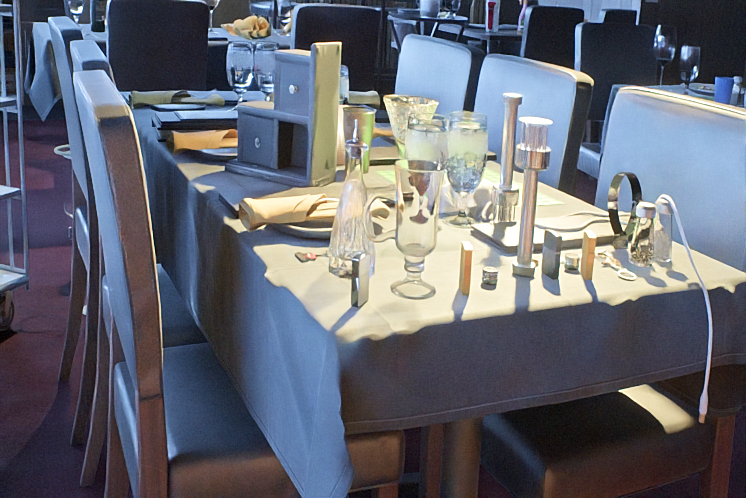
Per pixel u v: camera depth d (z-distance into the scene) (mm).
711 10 5566
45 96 4046
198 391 1675
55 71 4038
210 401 1640
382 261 1424
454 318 1226
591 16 6990
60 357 3084
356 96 2734
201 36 3938
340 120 2031
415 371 1181
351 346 1145
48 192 5021
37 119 6924
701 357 1414
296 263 1386
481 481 2527
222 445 1508
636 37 4369
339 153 2047
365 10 4240
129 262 1355
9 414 2699
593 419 1668
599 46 4316
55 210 4706
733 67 5740
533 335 1270
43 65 4031
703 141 1771
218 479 1494
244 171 1880
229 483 1505
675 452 1686
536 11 5739
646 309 1368
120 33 3786
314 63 1755
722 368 1568
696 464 1729
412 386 1179
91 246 2454
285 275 1332
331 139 1854
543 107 2238
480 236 1572
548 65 2264
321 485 1120
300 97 1807
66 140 6308
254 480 1519
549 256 1401
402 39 6793
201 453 1488
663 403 1754
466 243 1309
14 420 2668
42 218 4560
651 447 1651
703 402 1428
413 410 1184
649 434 1658
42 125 6738
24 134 6400
